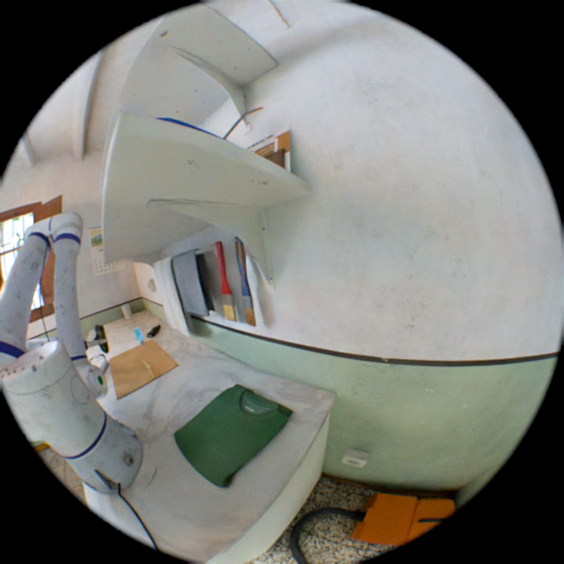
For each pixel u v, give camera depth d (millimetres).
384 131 163
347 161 216
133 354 579
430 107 97
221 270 422
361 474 381
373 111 156
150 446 198
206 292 480
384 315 252
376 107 149
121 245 329
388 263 229
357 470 387
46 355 88
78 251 331
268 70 199
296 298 346
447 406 186
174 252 622
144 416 279
